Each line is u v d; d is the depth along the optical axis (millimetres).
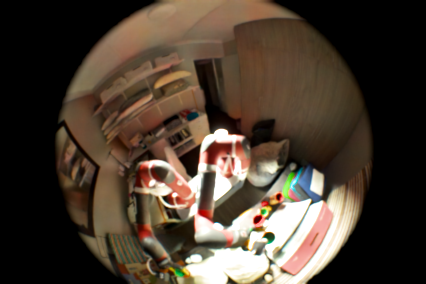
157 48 768
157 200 835
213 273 202
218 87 2788
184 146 2347
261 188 1437
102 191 448
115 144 1143
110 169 784
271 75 857
